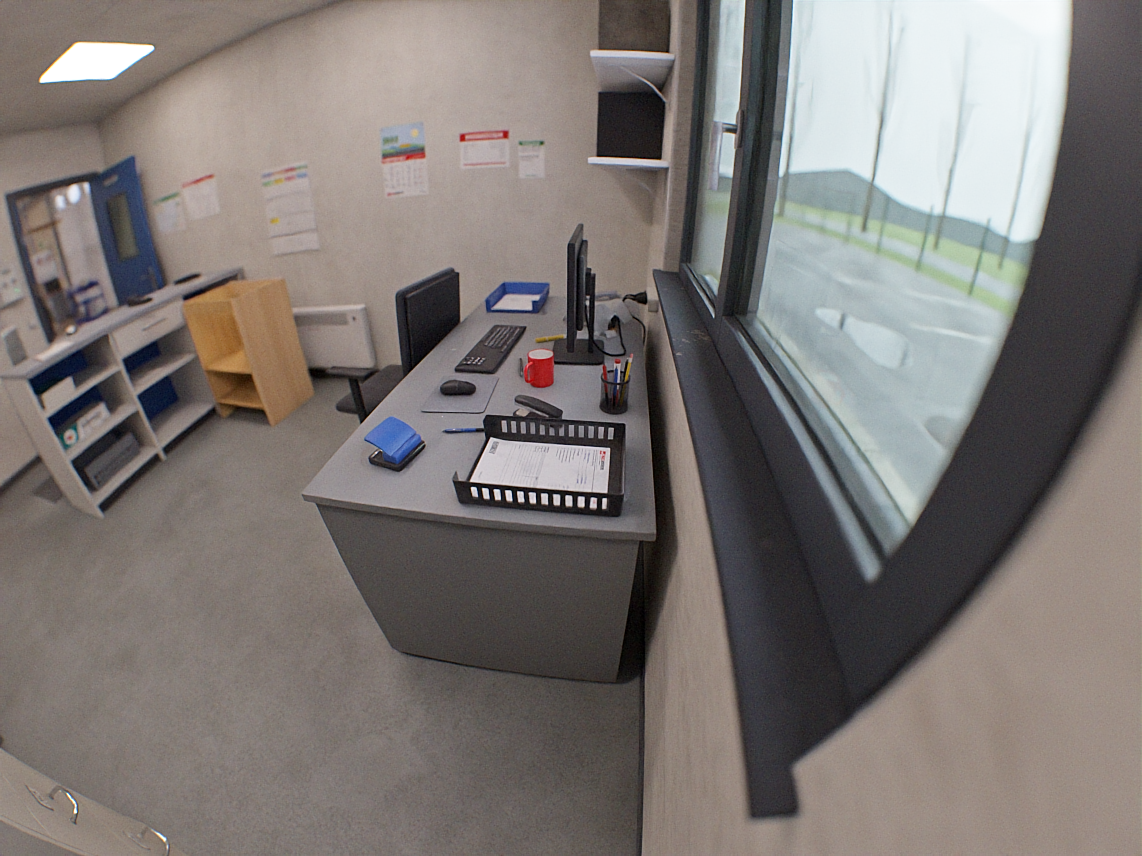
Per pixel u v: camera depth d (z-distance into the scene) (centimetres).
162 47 127.5
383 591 103.6
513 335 162.0
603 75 144.2
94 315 530.6
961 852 8.3
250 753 86.3
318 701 106.3
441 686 117.5
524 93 192.3
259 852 63.1
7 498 144.2
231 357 237.9
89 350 160.2
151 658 101.2
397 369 203.4
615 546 84.3
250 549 154.8
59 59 74.5
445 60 182.0
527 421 102.6
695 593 65.7
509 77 187.5
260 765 84.2
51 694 71.2
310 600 138.4
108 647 97.7
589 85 188.2
